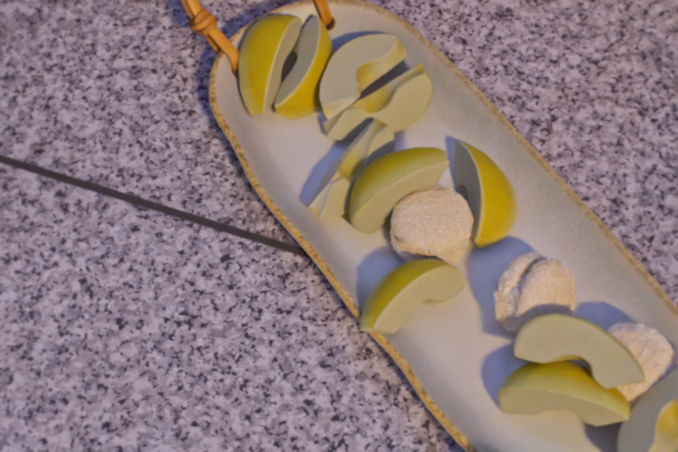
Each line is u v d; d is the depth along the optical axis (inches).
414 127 31.67
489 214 29.19
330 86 30.87
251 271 29.90
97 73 32.95
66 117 32.25
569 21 33.66
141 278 29.84
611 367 26.19
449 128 31.43
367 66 31.34
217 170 31.37
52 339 29.05
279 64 31.27
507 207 29.48
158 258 30.11
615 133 31.80
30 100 32.53
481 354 28.48
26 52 33.33
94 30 33.69
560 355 26.62
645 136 31.74
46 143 31.84
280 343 28.94
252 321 29.23
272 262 30.02
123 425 27.96
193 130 31.99
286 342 28.95
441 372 28.14
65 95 32.60
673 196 30.83
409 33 32.08
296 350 28.84
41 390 28.41
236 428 27.89
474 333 28.75
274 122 31.80
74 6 34.12
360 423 27.92
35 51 33.35
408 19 33.76
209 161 31.51
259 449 27.64
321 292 29.60
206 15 31.36
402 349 27.74
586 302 29.09
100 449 27.68
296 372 28.56
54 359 28.80
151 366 28.68
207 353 28.83
